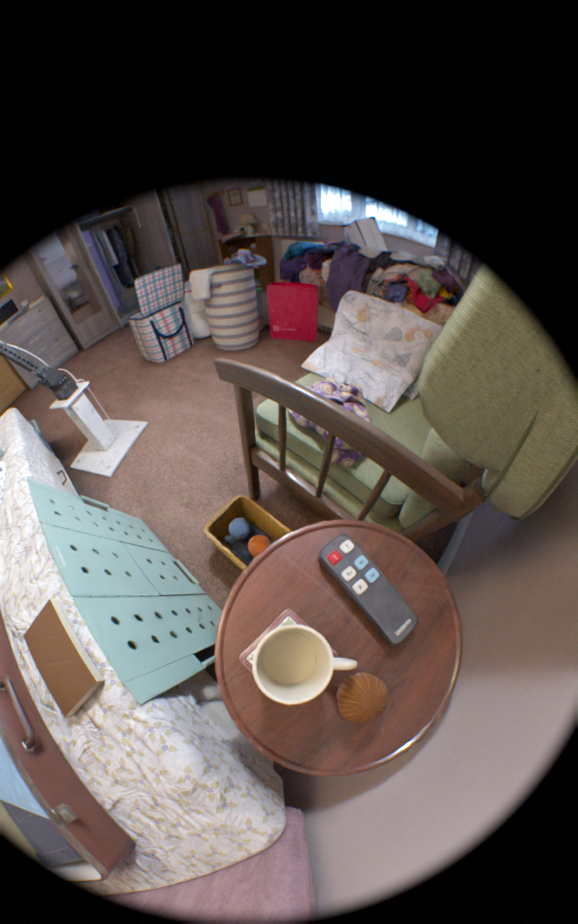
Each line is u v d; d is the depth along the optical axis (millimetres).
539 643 183
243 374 450
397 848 125
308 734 283
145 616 529
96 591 461
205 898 124
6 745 191
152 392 1424
